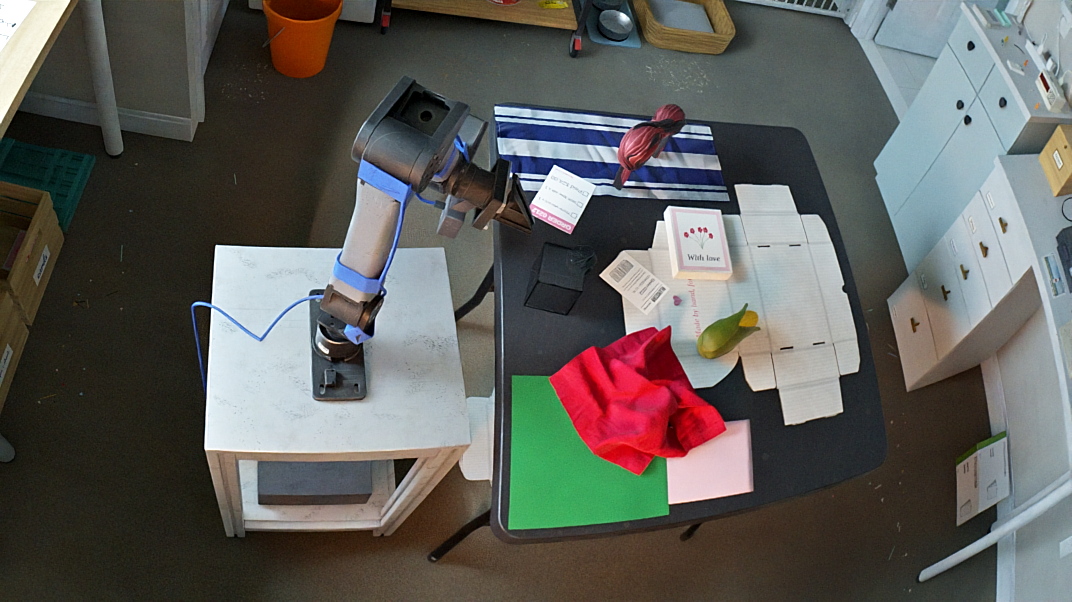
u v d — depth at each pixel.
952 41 1.760
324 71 2.584
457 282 1.927
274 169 2.223
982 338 1.219
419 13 2.874
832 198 2.135
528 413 0.922
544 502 0.800
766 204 1.230
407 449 0.868
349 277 0.892
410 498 1.069
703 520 0.750
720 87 2.612
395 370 0.971
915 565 0.846
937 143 1.767
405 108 0.873
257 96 2.467
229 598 1.176
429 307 1.060
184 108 2.219
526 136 1.377
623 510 0.773
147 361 1.676
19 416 1.493
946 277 1.396
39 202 1.841
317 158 2.269
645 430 0.835
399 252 1.142
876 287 1.791
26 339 1.673
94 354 1.672
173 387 1.625
